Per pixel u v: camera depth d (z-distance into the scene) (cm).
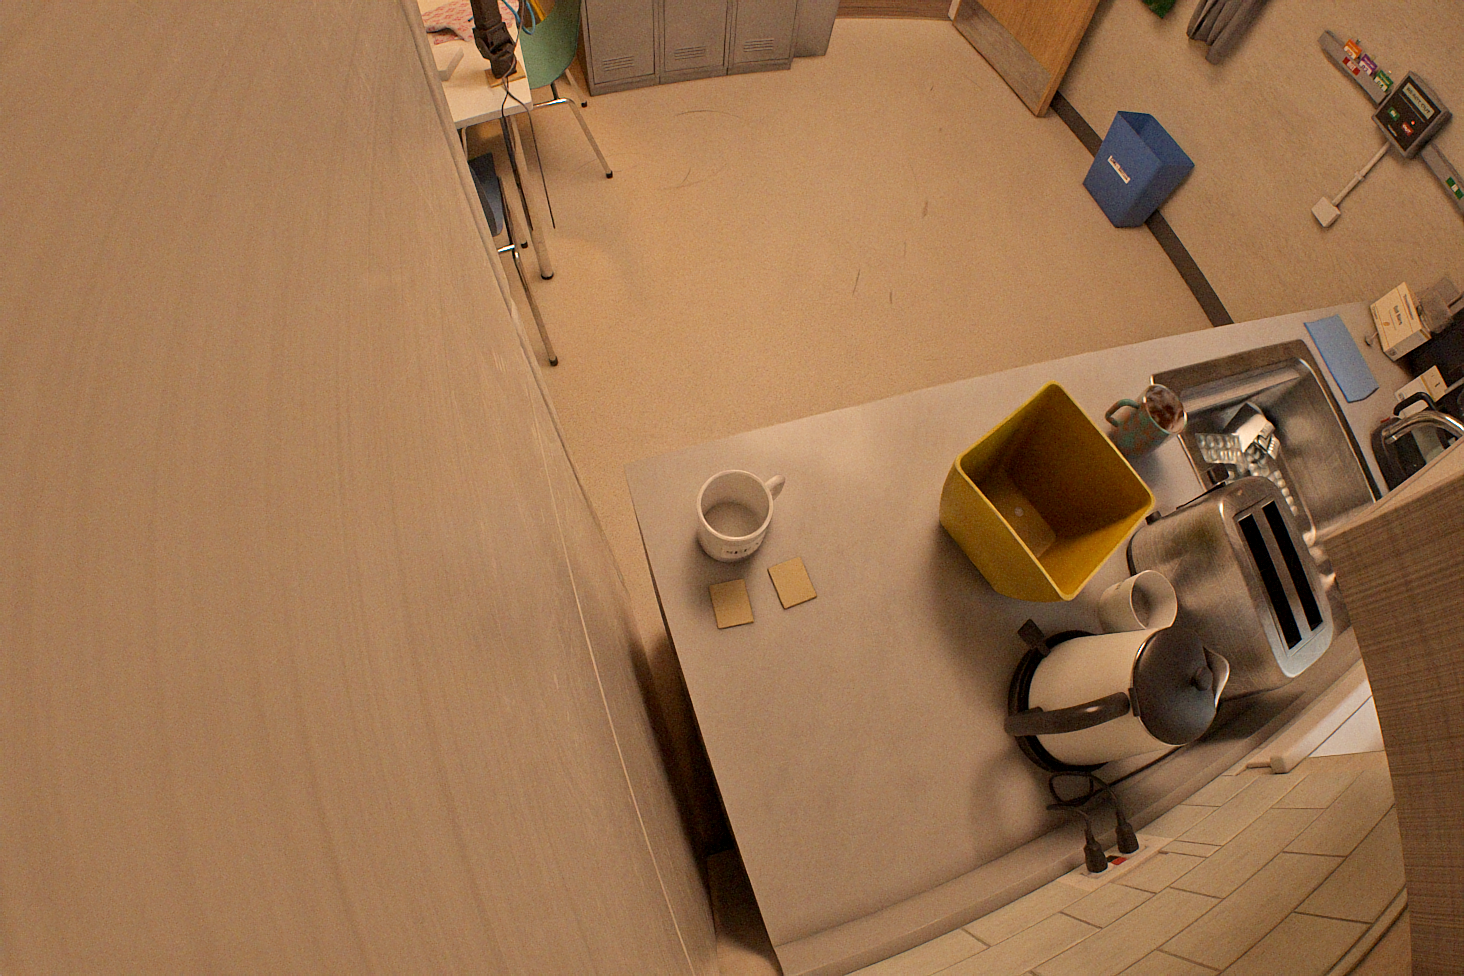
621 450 179.2
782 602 74.4
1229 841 43.1
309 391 9.9
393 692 10.5
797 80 242.8
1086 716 51.7
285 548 8.0
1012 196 225.4
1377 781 34.5
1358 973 18.2
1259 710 67.8
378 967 6.4
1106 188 219.9
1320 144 132.5
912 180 223.4
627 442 180.1
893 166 225.5
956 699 71.8
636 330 192.6
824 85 242.6
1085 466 70.3
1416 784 16.3
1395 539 17.5
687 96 234.7
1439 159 89.7
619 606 96.8
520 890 13.1
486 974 9.3
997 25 242.0
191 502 5.9
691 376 188.0
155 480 5.2
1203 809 52.8
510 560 25.0
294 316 9.7
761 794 67.4
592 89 229.2
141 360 5.2
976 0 246.8
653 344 191.2
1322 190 139.8
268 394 8.3
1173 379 89.4
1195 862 42.9
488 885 11.4
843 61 251.2
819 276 203.4
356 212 13.9
